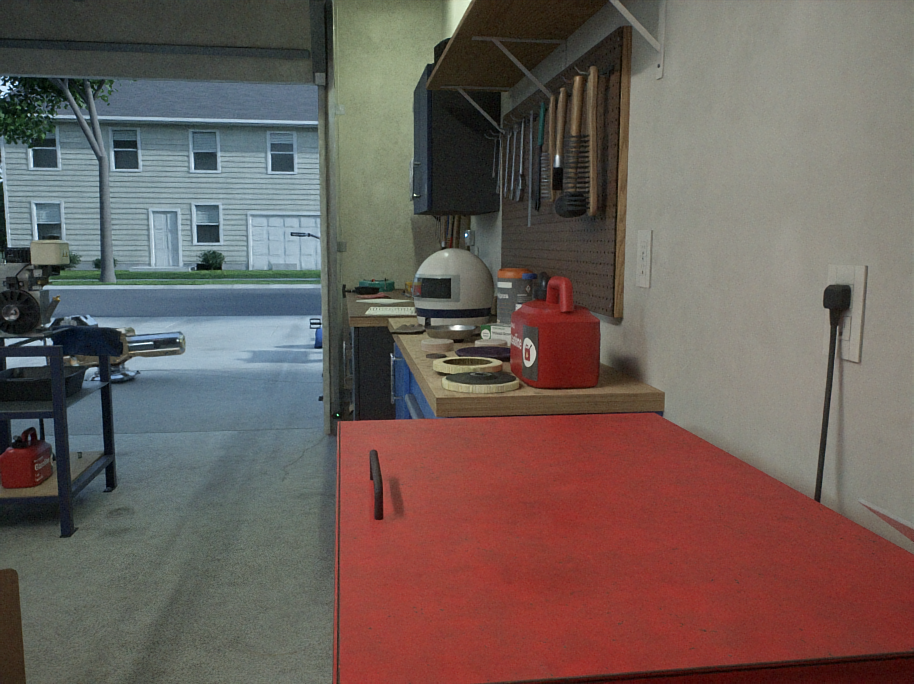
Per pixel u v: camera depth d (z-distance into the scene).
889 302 0.883
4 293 3.237
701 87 1.332
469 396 1.451
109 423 3.734
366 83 4.638
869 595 0.659
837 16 0.967
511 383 1.503
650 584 0.679
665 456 1.085
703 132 1.327
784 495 0.920
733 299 1.234
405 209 4.767
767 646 0.575
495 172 3.010
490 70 2.498
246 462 4.238
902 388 0.864
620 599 0.650
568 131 2.023
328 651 2.290
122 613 2.518
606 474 1.000
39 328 3.304
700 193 1.342
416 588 0.669
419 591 0.663
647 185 1.573
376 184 4.724
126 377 6.580
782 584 0.680
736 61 1.214
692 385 1.384
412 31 4.636
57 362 3.073
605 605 0.639
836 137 0.972
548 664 0.550
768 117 1.126
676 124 1.433
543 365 1.510
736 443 1.231
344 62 4.605
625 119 1.663
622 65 1.647
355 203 4.721
